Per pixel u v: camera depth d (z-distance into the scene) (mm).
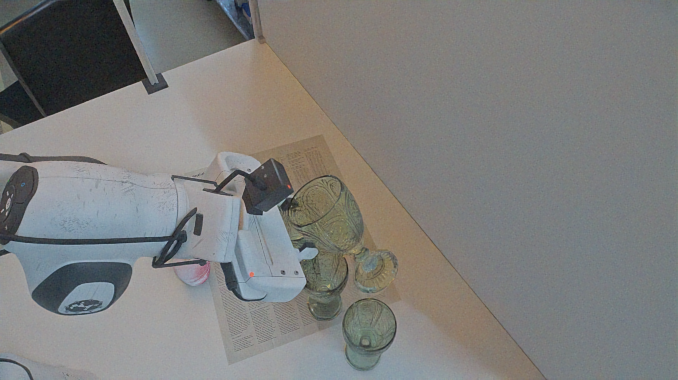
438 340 827
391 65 770
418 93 736
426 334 833
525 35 494
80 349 812
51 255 366
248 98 1188
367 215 982
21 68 1221
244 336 829
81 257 381
